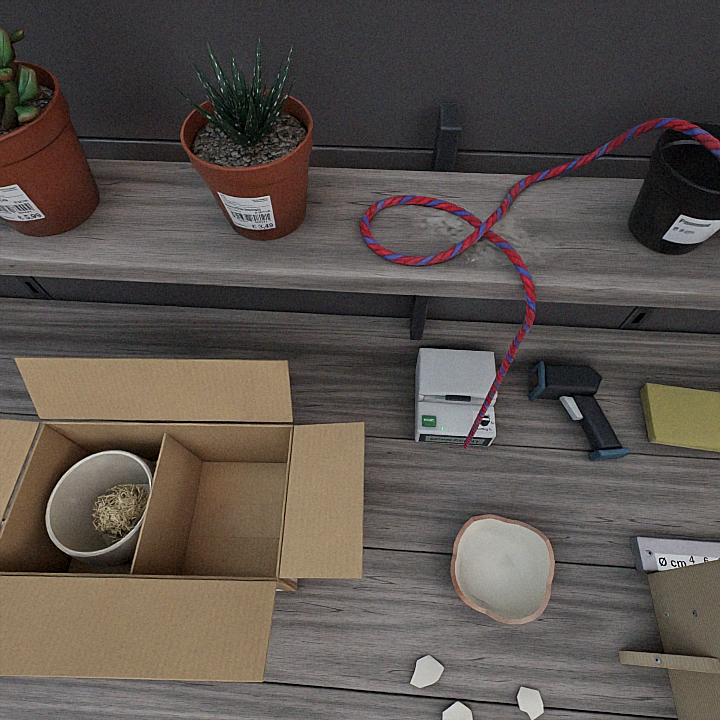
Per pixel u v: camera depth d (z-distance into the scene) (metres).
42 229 0.425
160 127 0.513
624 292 0.400
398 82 0.452
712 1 0.379
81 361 0.575
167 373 0.580
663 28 0.397
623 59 0.420
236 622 0.489
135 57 0.450
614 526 0.702
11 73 0.322
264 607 0.499
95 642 0.477
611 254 0.415
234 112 0.350
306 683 0.609
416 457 0.760
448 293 0.418
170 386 0.590
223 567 0.676
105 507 0.645
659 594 0.636
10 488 0.578
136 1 0.409
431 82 0.450
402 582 0.668
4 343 0.883
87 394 0.599
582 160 0.443
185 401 0.601
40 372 0.584
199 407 0.605
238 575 0.670
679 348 0.760
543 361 0.825
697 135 0.356
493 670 0.613
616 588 0.660
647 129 0.393
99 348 0.874
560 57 0.423
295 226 0.429
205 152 0.376
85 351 0.872
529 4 0.389
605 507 0.717
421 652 0.624
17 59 0.460
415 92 0.460
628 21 0.395
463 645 0.628
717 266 0.407
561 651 0.623
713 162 0.400
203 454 0.725
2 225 0.444
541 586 0.621
